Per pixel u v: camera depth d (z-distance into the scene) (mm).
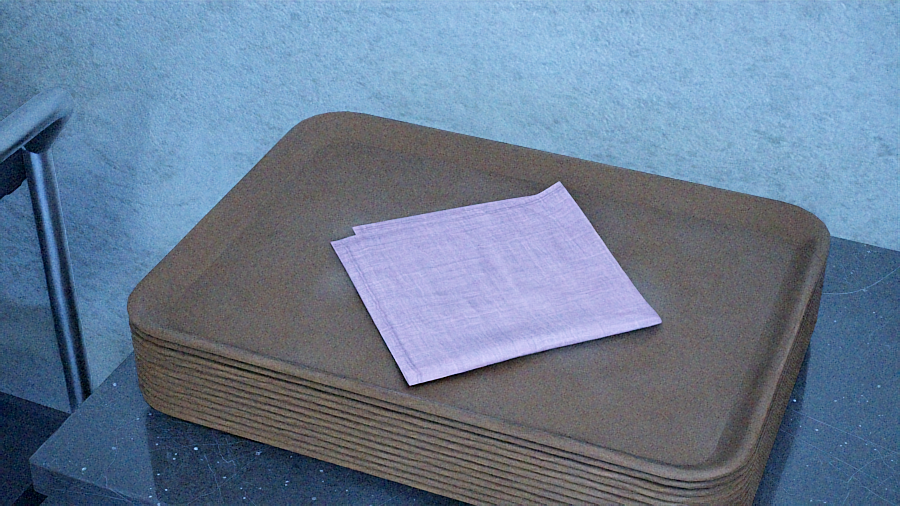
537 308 993
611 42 1202
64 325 1381
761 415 892
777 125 1181
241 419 970
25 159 1283
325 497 956
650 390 933
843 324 1101
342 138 1179
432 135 1161
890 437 1001
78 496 983
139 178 1500
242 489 962
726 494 864
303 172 1141
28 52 1469
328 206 1102
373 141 1174
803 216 1068
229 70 1378
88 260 1596
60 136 1514
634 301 998
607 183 1116
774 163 1200
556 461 880
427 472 929
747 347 967
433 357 948
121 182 1513
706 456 884
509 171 1138
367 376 944
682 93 1200
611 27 1195
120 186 1517
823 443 996
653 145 1237
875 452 989
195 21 1363
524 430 881
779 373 923
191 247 1040
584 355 961
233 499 955
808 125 1170
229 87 1389
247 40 1351
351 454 946
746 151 1205
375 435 930
